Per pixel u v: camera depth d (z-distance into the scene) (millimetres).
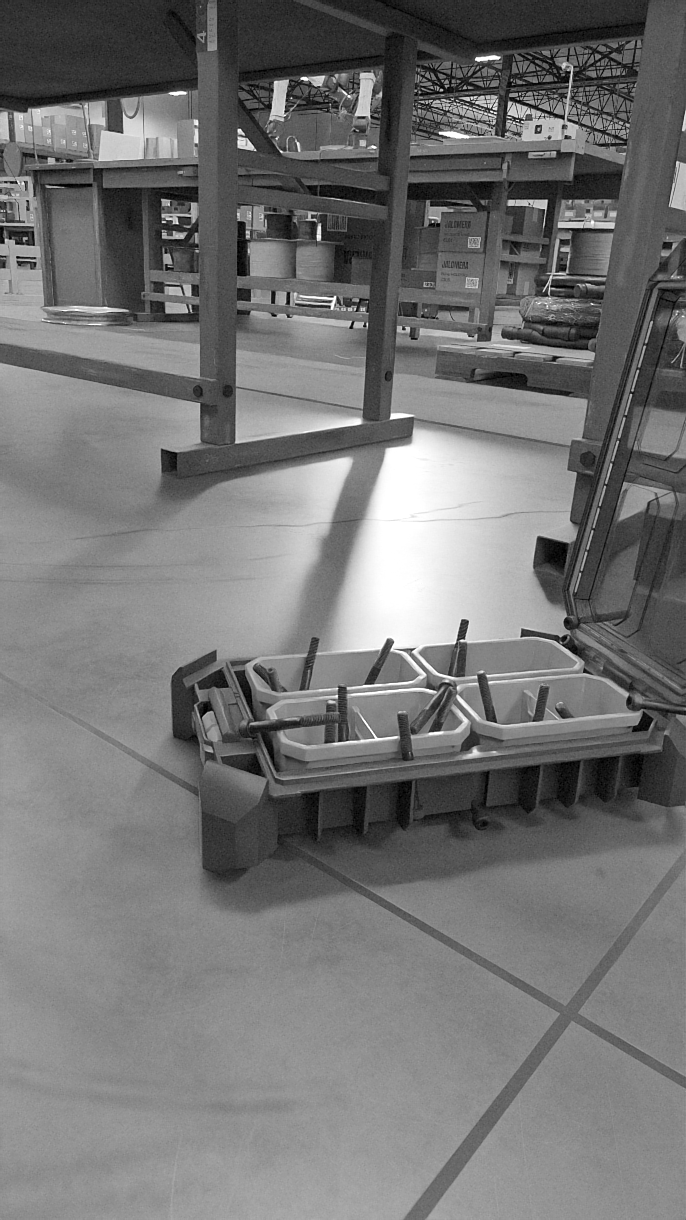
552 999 481
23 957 489
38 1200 365
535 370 3047
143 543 1207
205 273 1529
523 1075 434
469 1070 436
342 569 1149
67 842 587
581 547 796
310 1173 382
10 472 1550
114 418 2118
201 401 1585
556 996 484
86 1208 363
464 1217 367
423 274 4209
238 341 4359
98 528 1262
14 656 851
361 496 1523
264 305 4684
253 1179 378
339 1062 436
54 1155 383
